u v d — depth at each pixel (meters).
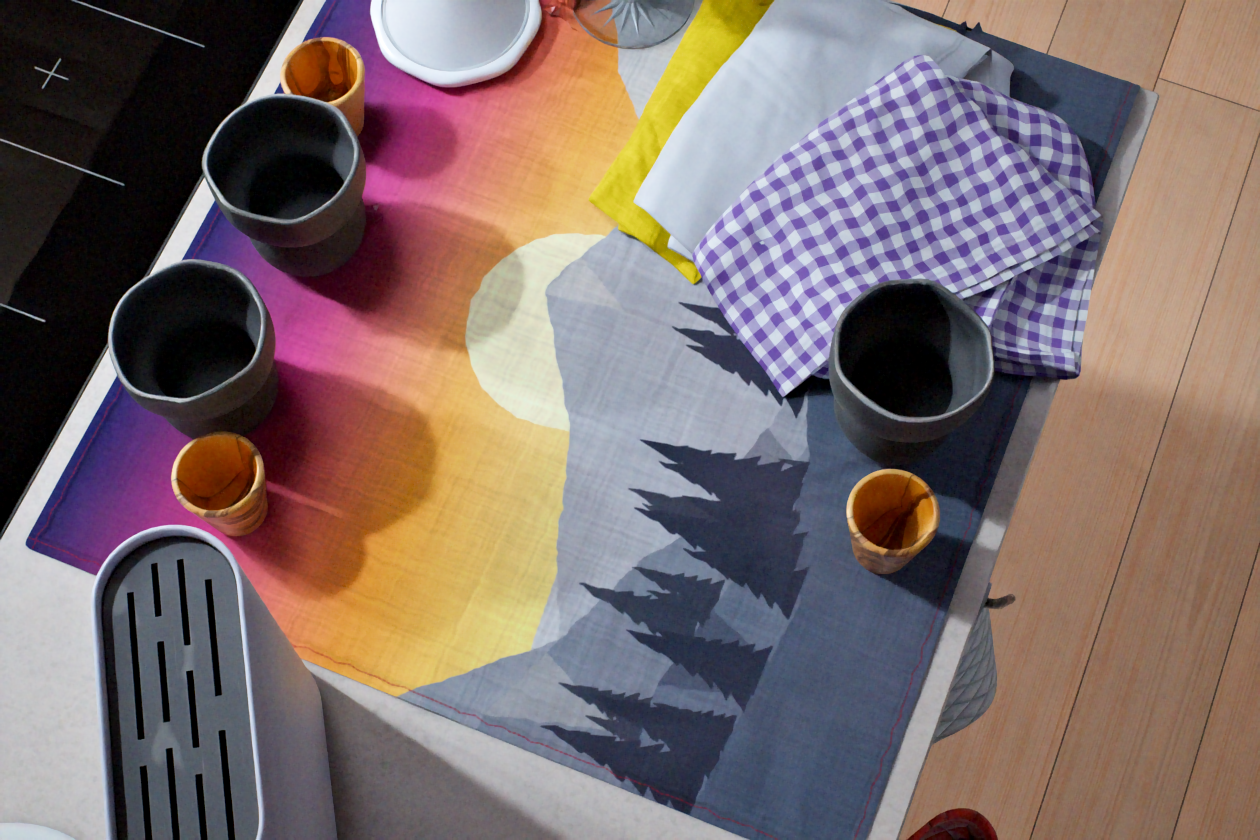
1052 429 2.127
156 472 1.133
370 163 1.212
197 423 1.099
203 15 1.257
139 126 1.225
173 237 1.194
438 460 1.134
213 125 1.225
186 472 1.080
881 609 1.097
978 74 1.198
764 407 1.146
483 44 1.220
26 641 1.095
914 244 1.146
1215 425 2.128
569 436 1.138
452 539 1.115
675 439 1.138
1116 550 2.073
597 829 1.052
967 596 1.101
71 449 1.140
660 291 1.176
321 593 1.104
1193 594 2.053
